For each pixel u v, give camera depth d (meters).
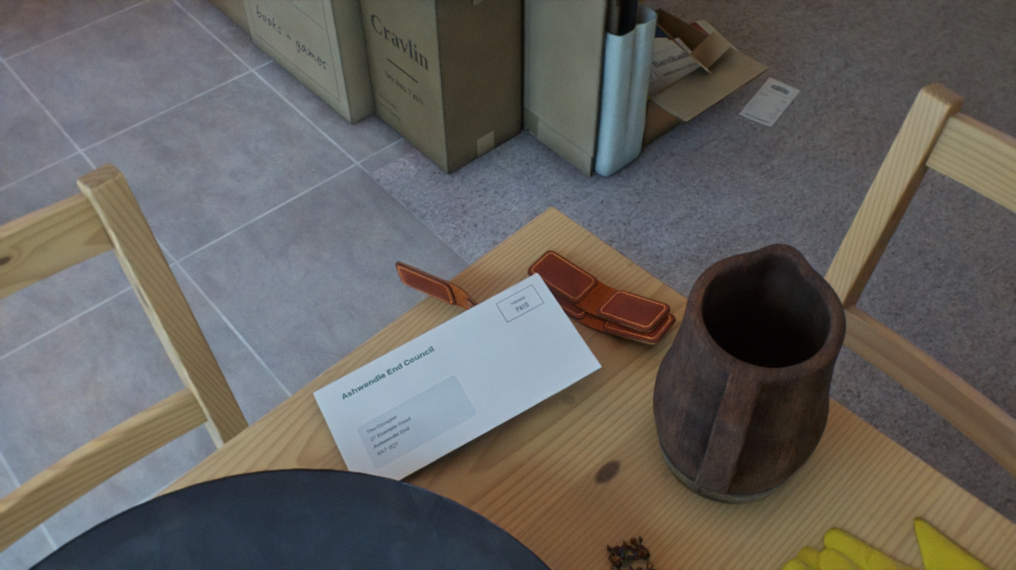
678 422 0.715
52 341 1.809
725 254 1.931
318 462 0.793
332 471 0.711
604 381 0.842
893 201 0.913
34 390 1.738
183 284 1.897
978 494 1.582
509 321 0.834
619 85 1.891
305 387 0.842
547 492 0.773
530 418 0.818
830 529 0.747
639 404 0.826
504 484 0.778
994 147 0.838
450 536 0.677
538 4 1.901
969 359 1.758
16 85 2.309
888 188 0.913
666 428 0.730
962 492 0.769
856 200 2.025
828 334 0.658
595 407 0.825
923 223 1.980
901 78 2.286
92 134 2.190
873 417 1.680
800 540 0.744
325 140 2.168
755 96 2.248
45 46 2.409
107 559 0.670
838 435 0.804
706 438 0.700
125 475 1.624
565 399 0.830
